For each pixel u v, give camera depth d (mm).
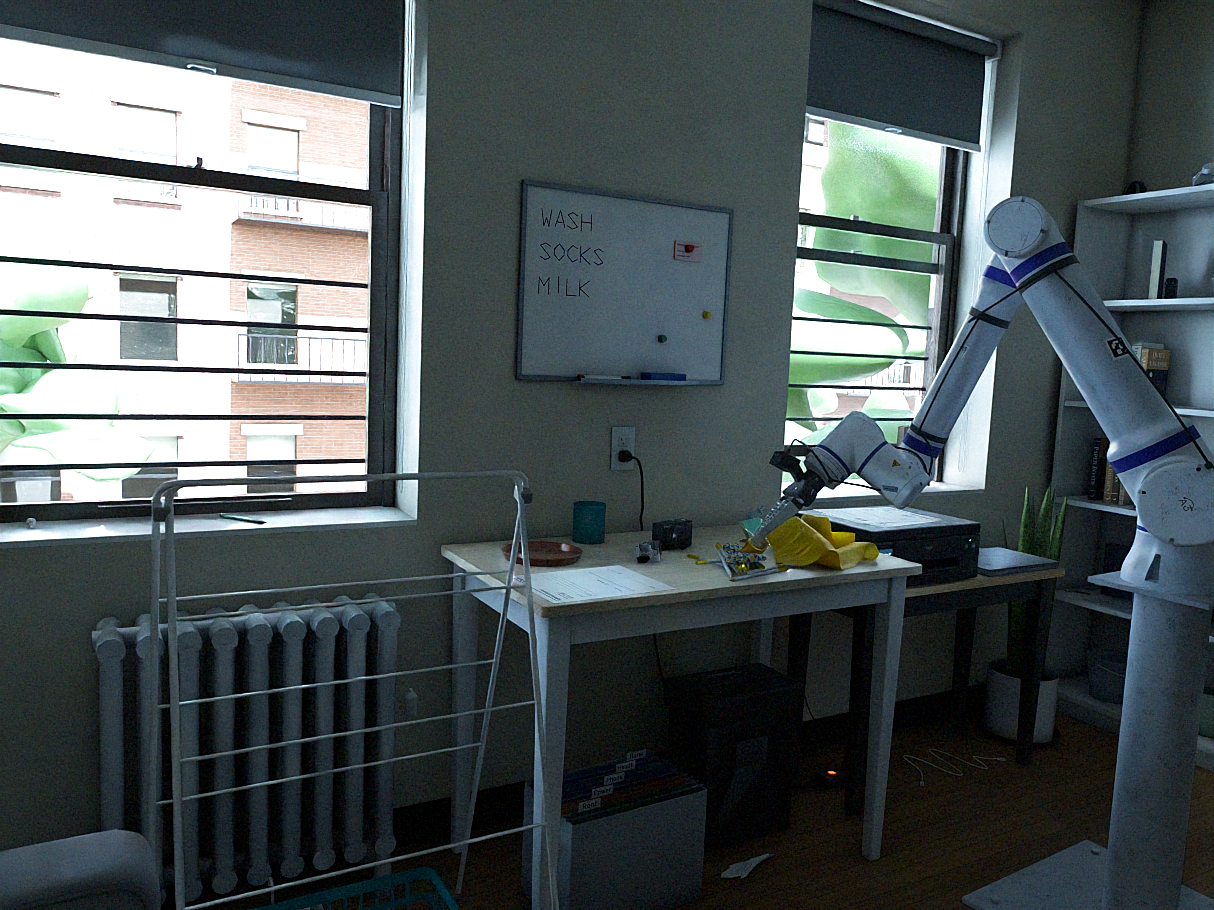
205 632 1804
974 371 2027
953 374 2038
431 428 2123
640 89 2295
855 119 2796
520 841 2246
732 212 2460
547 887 1770
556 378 2256
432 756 2216
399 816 2188
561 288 2241
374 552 2089
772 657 2727
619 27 2247
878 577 2083
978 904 2043
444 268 2096
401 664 2151
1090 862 2240
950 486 3150
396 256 2219
